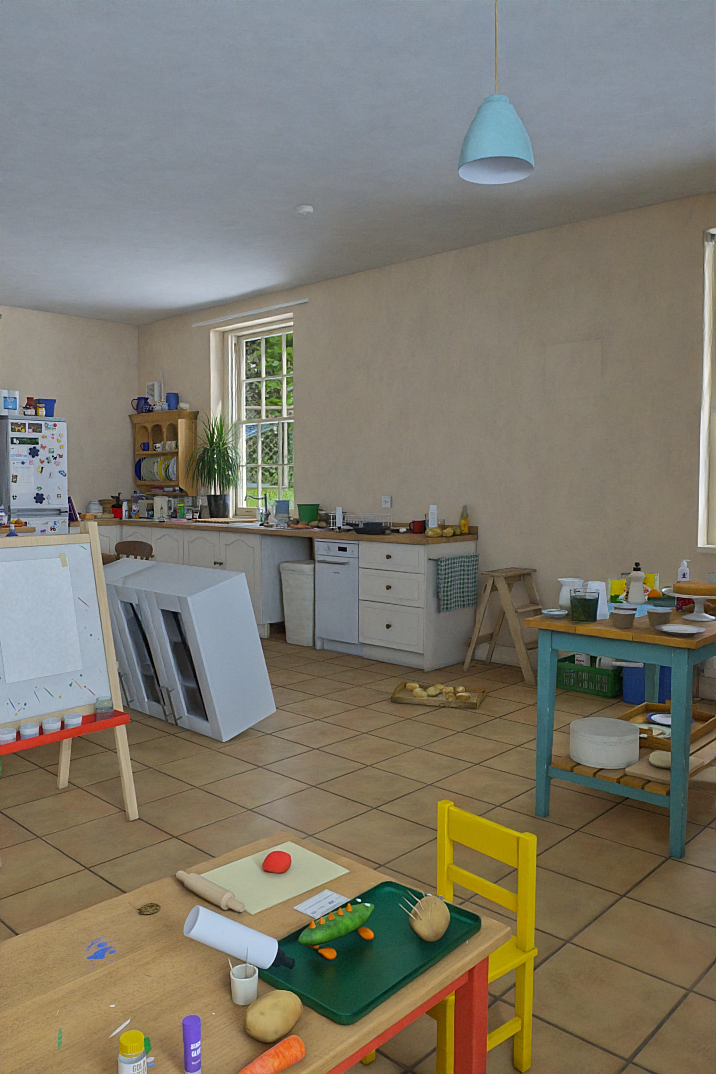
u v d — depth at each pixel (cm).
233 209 502.7
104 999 120.4
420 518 624.2
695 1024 188.5
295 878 158.4
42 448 741.7
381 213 511.0
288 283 692.9
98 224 529.6
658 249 489.8
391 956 131.9
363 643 597.2
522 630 567.0
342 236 559.5
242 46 311.2
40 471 741.3
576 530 535.8
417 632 555.5
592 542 528.4
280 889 154.0
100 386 847.0
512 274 559.8
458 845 287.1
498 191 470.9
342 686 514.1
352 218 520.9
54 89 343.8
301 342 704.7
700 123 376.4
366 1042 114.0
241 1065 106.6
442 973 127.7
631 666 468.7
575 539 536.6
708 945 221.9
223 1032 113.3
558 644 304.2
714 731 344.9
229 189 467.8
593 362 522.3
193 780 350.1
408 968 128.5
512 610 523.7
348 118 375.4
